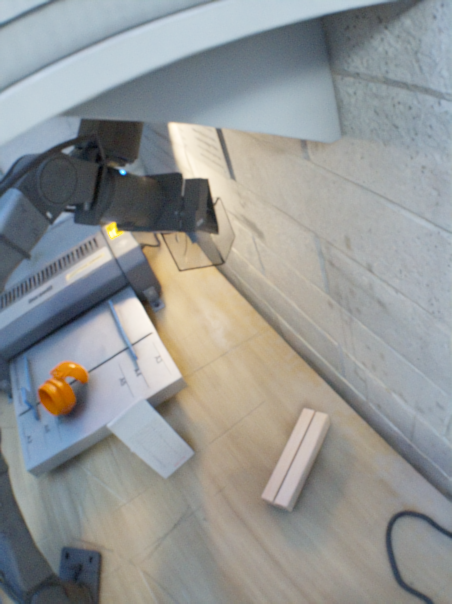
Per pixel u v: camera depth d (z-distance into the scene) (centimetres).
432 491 47.1
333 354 70.4
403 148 30.0
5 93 11.0
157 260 97.9
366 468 51.9
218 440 59.6
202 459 57.5
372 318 50.3
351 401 76.2
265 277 81.3
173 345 76.3
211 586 42.0
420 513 44.6
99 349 70.4
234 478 54.3
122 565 44.9
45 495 54.5
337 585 40.0
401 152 30.5
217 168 69.2
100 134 37.9
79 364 68.4
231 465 56.0
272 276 76.4
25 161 32.5
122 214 42.8
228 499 51.9
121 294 81.1
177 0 14.6
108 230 88.0
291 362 68.5
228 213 79.2
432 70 23.3
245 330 75.8
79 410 60.4
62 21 12.4
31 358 71.7
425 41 22.3
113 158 40.4
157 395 61.6
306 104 31.6
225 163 64.5
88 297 77.2
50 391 55.8
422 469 62.9
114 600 40.6
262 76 28.2
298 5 15.7
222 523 49.1
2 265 29.4
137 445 50.8
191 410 64.6
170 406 65.9
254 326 76.2
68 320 78.3
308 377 65.6
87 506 52.8
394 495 48.0
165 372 63.8
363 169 35.9
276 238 64.1
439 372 42.6
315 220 49.5
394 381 54.3
